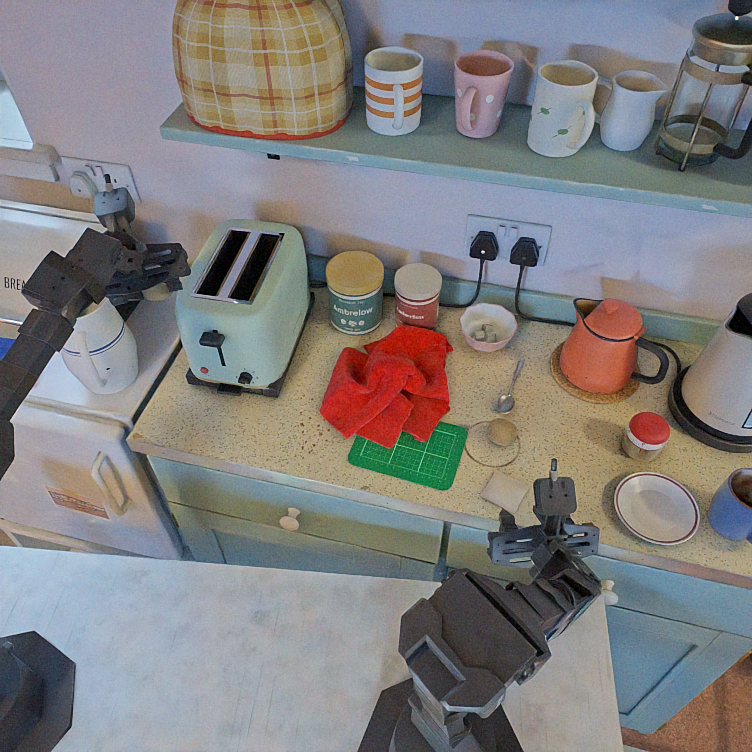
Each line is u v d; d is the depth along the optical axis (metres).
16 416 1.219
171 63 1.158
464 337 1.268
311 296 1.353
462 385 1.237
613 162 0.945
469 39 1.004
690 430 1.151
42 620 1.015
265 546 1.370
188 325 1.112
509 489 1.084
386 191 1.240
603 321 1.142
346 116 1.021
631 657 1.320
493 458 1.133
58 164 1.394
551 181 0.923
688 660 1.249
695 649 1.209
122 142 1.310
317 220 1.331
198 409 1.208
